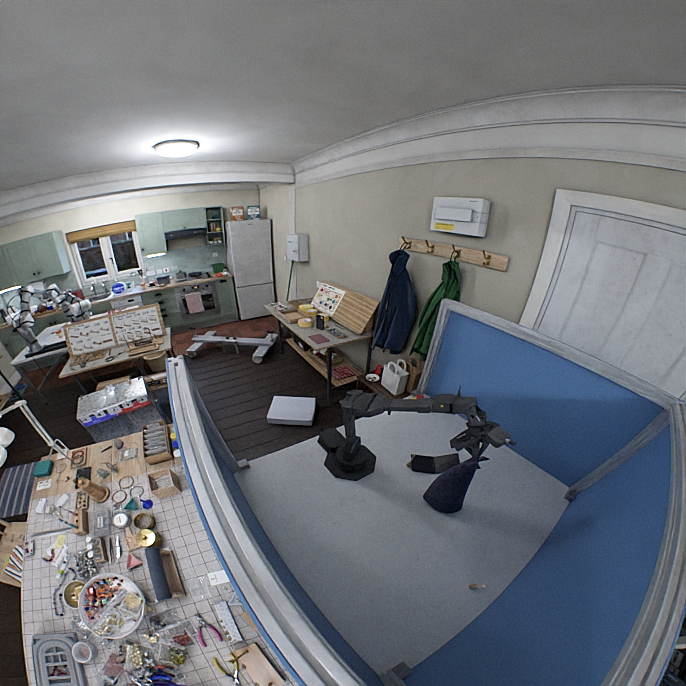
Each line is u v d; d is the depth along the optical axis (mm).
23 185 949
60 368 2469
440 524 710
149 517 642
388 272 1858
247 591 160
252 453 1756
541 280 977
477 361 1075
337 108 941
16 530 481
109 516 592
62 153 772
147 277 3279
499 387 1010
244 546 212
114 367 2628
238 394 2392
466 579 501
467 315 1006
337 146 1622
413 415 1261
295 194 2591
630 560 191
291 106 899
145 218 2601
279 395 2414
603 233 678
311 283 2944
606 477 586
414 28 293
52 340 1899
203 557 551
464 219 1105
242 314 3928
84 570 365
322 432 1083
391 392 1907
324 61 502
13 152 493
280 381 2620
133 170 1526
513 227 1001
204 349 3153
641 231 548
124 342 1795
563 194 726
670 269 509
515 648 169
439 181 1206
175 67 405
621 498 399
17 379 2046
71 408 1864
